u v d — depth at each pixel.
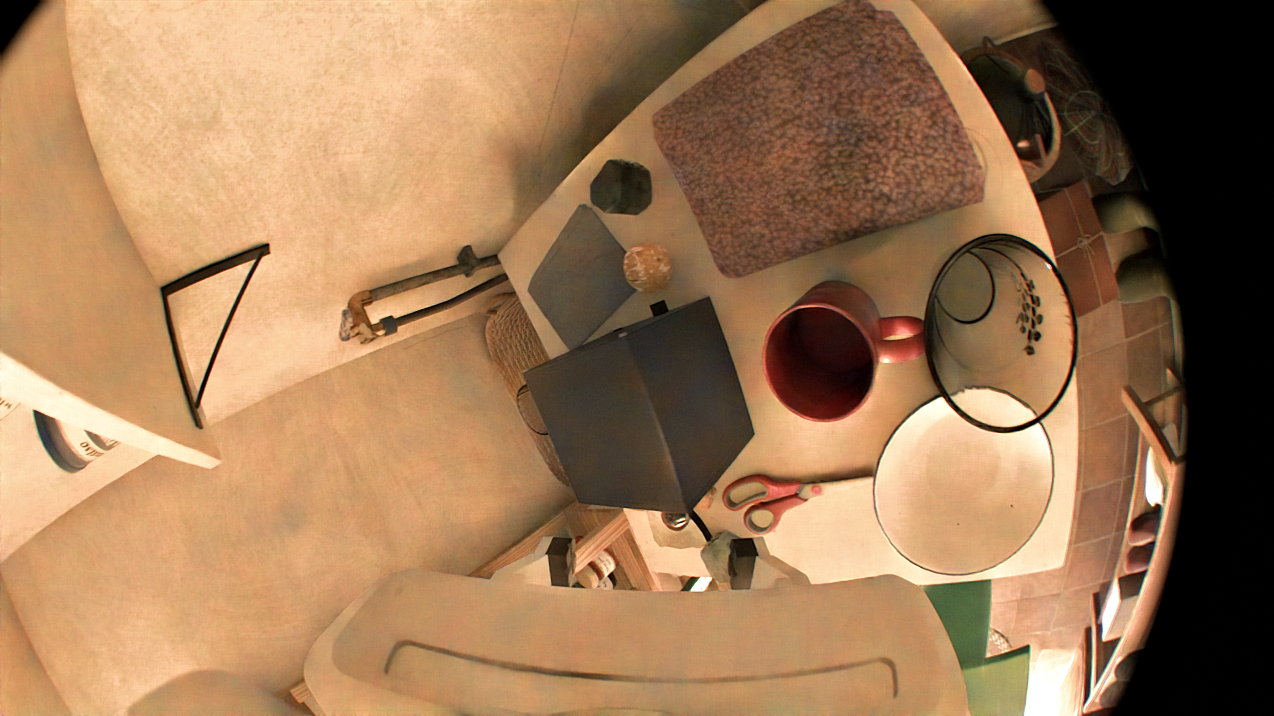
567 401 0.349
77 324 0.095
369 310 0.740
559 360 0.334
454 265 0.681
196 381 0.529
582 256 0.437
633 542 0.970
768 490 0.370
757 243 0.258
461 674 0.094
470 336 1.194
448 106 0.310
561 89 0.351
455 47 0.235
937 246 0.171
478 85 0.297
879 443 0.267
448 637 0.106
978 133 0.100
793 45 0.159
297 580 0.808
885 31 0.096
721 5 0.243
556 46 0.275
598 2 0.225
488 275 0.920
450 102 0.305
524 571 0.154
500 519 1.128
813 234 0.222
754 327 0.327
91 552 0.497
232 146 0.205
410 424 1.048
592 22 0.251
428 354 1.113
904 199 0.158
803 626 0.087
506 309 0.958
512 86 0.318
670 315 0.304
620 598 0.117
